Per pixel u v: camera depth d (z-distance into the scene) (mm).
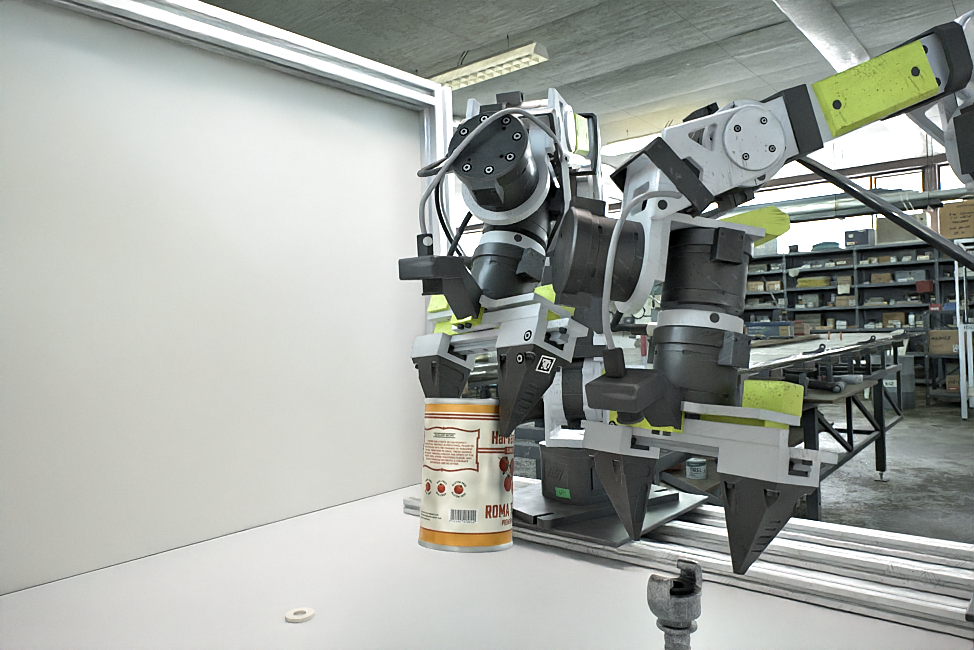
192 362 848
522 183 526
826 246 10096
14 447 705
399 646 553
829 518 3484
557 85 6380
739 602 617
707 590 646
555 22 5040
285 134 956
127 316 792
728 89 6648
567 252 468
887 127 8206
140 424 799
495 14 4859
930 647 523
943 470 4445
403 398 1107
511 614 607
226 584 702
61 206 744
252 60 910
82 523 750
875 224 9740
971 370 7117
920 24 5252
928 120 550
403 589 673
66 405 742
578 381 819
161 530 814
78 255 755
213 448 865
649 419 462
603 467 525
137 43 809
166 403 822
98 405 766
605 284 420
